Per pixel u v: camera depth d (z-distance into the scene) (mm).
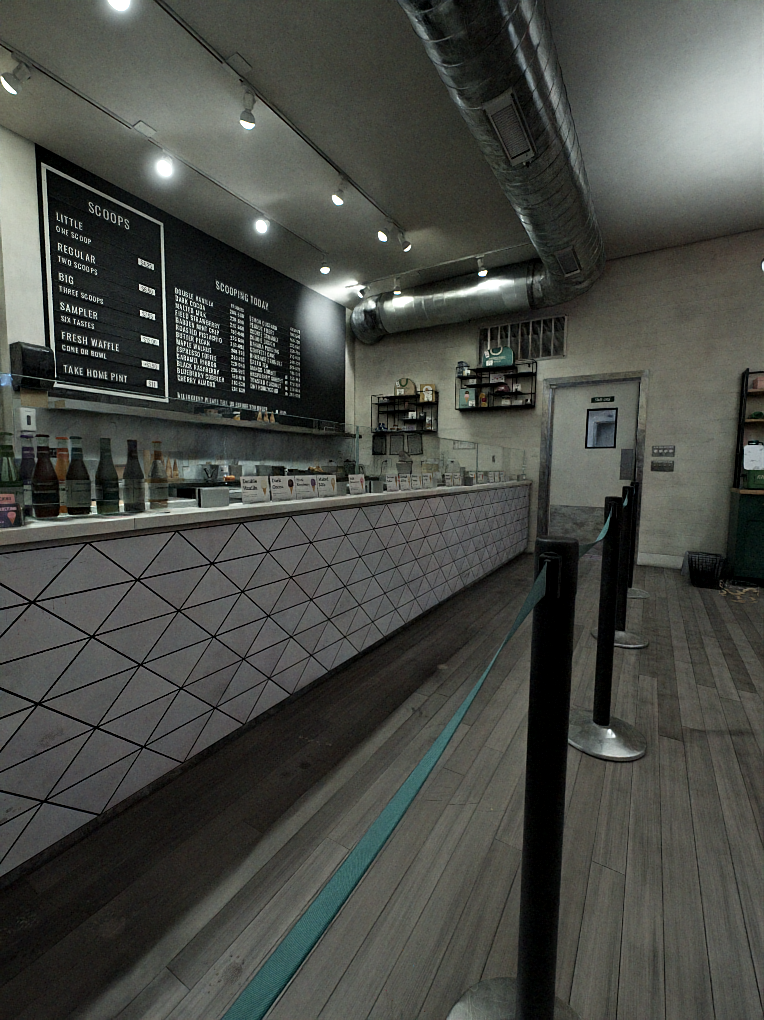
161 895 1102
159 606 1385
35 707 1116
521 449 5570
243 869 1176
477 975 938
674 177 3535
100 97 2831
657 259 4701
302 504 1892
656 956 979
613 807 1407
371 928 1031
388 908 1077
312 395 6002
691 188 3671
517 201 3057
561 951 986
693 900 1107
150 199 3921
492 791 1470
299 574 1940
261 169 3503
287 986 913
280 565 1836
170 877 1150
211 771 1548
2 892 1106
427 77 2655
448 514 3338
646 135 3094
